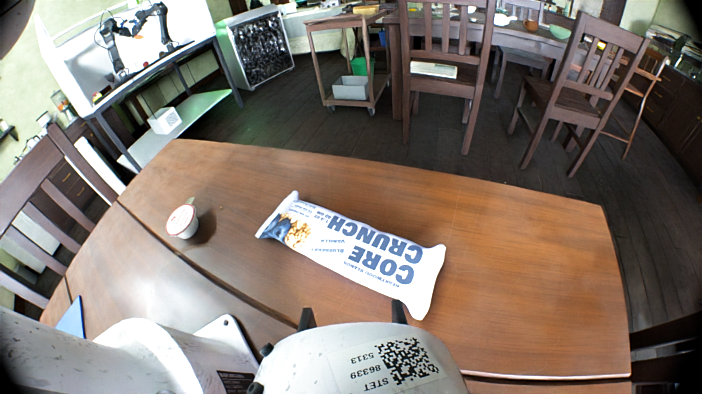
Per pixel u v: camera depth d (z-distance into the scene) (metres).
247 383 0.096
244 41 2.137
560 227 0.157
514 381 0.093
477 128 1.431
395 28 1.115
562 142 1.217
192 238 0.216
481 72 0.871
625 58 0.742
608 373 0.062
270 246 0.199
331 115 1.778
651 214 0.644
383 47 2.541
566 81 0.664
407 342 0.058
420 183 0.223
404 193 0.218
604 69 0.663
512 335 0.114
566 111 0.770
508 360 0.103
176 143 0.385
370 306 0.152
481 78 0.895
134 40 1.492
